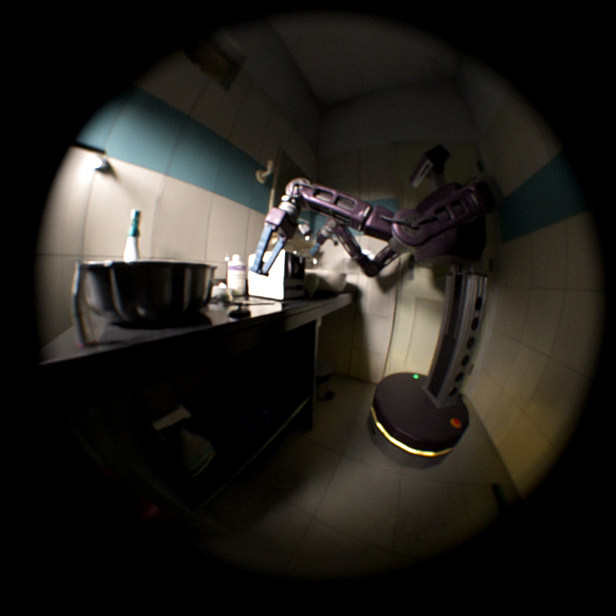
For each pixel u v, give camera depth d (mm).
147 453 102
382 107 724
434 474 300
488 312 660
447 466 312
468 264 425
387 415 487
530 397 226
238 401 474
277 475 362
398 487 293
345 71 538
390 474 356
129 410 124
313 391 600
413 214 257
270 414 428
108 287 82
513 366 377
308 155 943
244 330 235
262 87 389
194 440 194
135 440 91
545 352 217
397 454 391
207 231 449
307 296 632
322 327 1230
